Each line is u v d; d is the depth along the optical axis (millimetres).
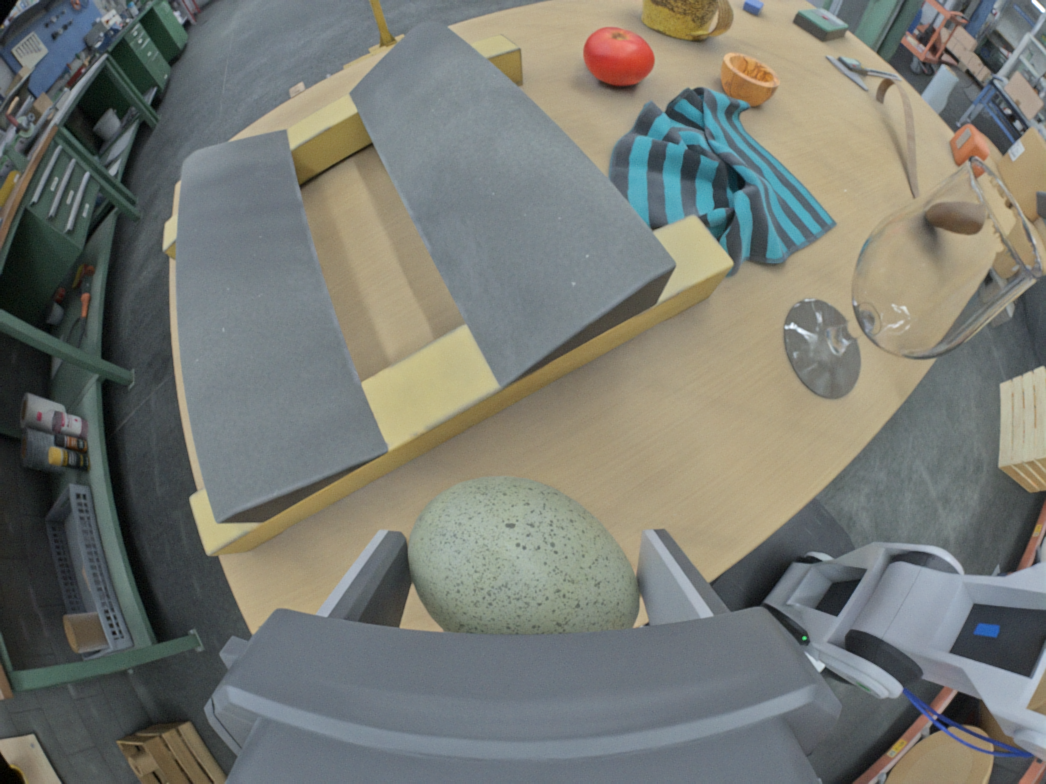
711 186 277
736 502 224
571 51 331
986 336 1051
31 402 679
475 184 205
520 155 193
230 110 1495
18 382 729
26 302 698
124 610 715
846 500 943
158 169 1442
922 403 998
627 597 111
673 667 51
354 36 1579
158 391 1087
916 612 270
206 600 908
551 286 187
